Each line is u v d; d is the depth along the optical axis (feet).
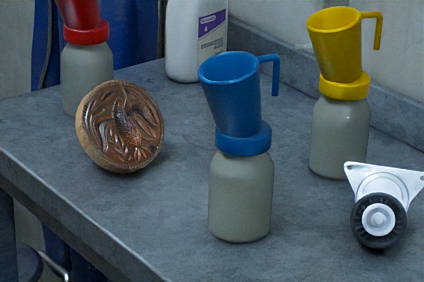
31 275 5.929
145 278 3.507
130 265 3.569
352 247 3.609
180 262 3.489
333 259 3.536
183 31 4.724
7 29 7.287
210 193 3.924
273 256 3.541
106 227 3.678
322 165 4.160
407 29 4.252
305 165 4.155
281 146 4.302
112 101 4.011
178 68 4.817
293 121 4.527
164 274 3.421
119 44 5.597
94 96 3.973
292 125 4.489
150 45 5.615
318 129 4.461
